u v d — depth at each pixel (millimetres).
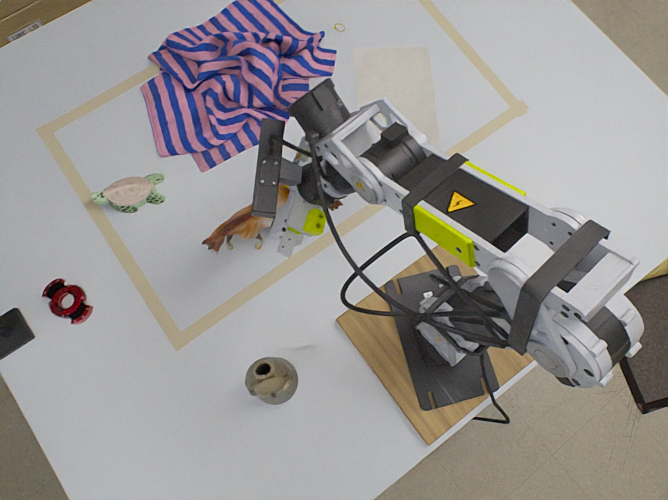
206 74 890
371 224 870
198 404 779
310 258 849
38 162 882
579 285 373
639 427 1645
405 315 611
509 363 797
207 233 856
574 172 910
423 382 775
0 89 920
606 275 372
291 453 764
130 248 844
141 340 803
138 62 945
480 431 1626
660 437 1639
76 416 768
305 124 568
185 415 774
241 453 761
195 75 930
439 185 467
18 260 833
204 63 889
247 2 987
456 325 584
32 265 831
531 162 913
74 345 798
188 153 891
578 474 1599
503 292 414
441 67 963
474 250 429
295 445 767
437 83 953
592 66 974
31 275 826
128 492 742
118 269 834
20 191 866
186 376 790
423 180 469
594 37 993
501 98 948
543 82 961
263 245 853
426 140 510
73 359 792
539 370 1686
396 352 796
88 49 949
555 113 943
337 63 958
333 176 601
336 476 757
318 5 994
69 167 881
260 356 802
